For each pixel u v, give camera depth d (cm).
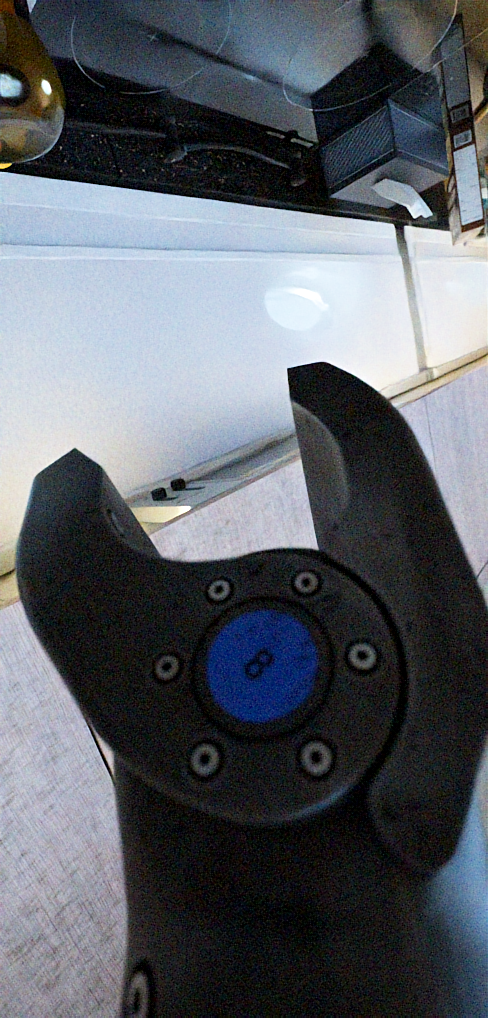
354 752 6.1
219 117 66.6
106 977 40.1
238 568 8.4
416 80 72.2
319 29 54.7
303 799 5.9
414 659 6.7
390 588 7.5
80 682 7.7
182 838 6.9
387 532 8.2
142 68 53.1
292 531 59.1
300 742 6.3
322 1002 5.3
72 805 37.9
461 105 84.4
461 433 103.4
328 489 12.7
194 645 7.6
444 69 71.3
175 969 6.1
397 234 133.3
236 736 6.5
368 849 6.3
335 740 6.2
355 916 5.9
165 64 53.5
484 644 6.6
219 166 75.8
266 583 8.1
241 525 52.4
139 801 7.4
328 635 7.2
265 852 6.6
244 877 6.4
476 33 63.7
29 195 55.0
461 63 70.9
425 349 133.0
